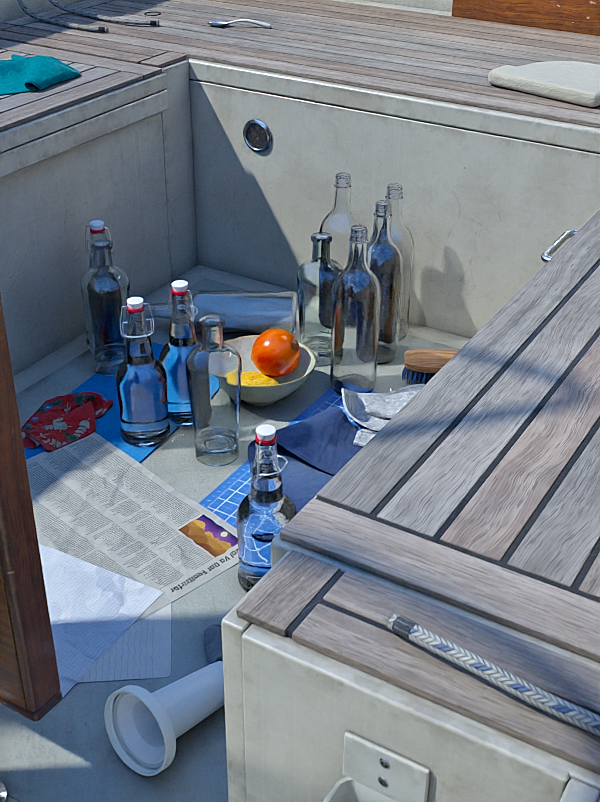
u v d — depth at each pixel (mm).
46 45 2064
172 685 1161
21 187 1728
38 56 1979
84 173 1848
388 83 1858
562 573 776
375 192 1930
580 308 1136
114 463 1609
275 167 2018
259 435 1266
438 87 1846
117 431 1684
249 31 2173
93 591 1371
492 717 661
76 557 1429
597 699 674
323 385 1815
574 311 1130
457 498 851
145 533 1474
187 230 2160
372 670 697
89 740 1172
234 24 2224
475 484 869
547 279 1195
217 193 2118
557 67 1881
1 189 1692
